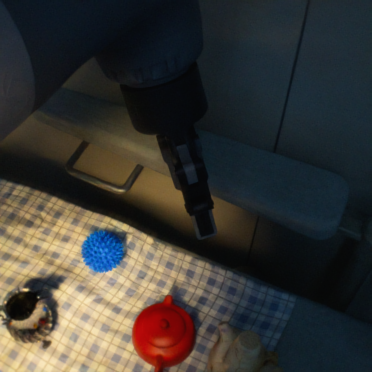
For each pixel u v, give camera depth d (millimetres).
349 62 772
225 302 835
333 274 1184
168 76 488
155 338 735
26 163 1390
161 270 863
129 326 807
